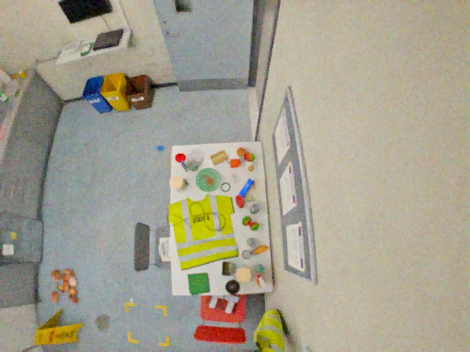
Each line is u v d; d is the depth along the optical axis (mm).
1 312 1475
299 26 743
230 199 1811
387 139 357
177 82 2818
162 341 2050
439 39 199
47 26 1707
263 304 2198
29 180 2236
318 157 715
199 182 1845
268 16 3560
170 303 2196
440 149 233
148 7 1826
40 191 2498
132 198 2557
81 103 3005
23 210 2089
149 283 2260
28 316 1847
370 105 399
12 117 1914
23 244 1976
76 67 2394
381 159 380
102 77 2578
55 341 1678
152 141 2781
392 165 347
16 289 1737
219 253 1675
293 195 975
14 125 1967
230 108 2919
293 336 996
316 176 742
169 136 2800
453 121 205
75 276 2243
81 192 2574
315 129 724
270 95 1460
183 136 2798
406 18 247
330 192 631
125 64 2530
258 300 2213
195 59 2448
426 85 243
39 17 1570
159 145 2763
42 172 2496
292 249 1003
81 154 2738
